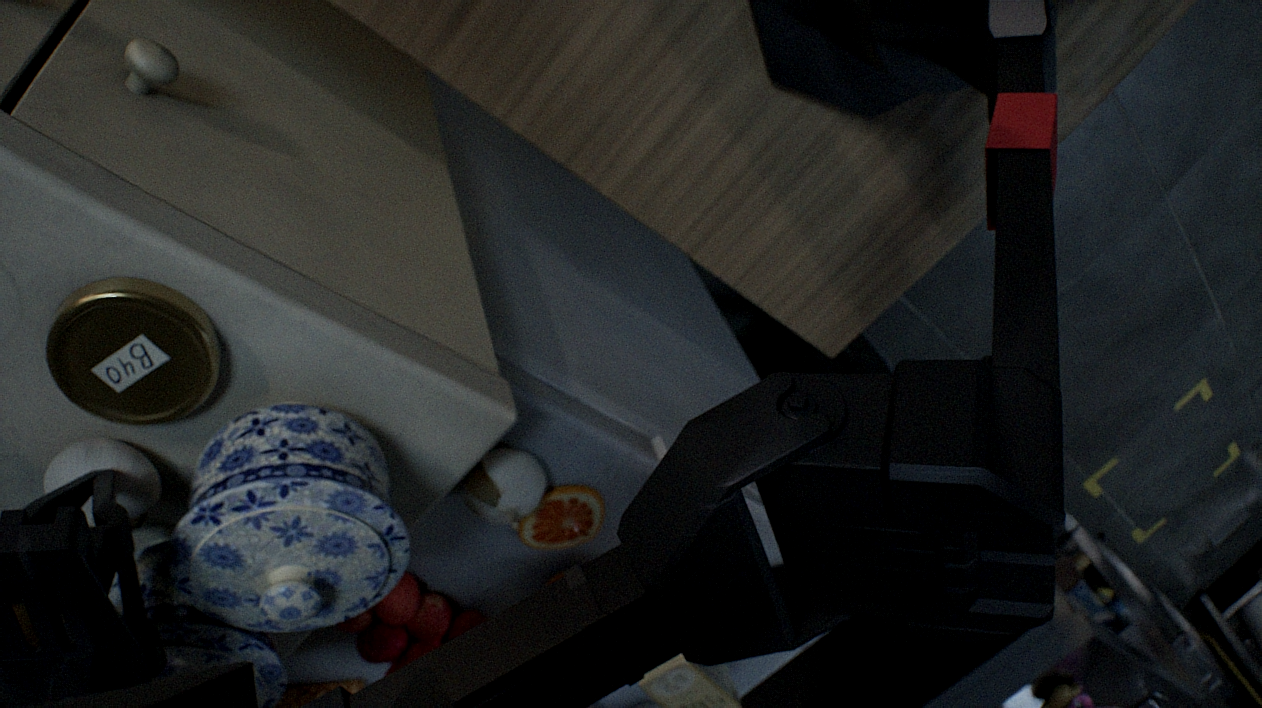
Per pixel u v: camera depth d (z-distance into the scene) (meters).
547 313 0.766
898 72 0.488
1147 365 2.326
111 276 0.386
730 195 0.609
